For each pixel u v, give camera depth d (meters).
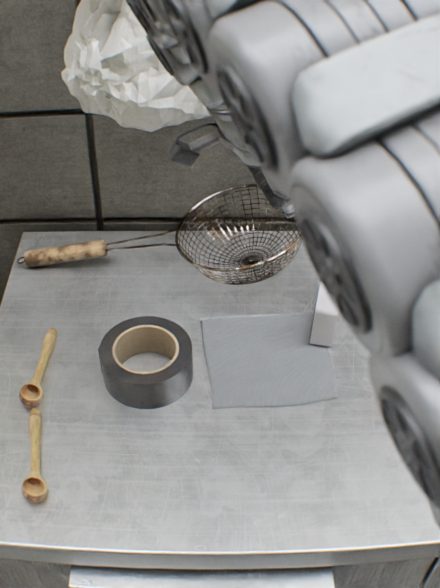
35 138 1.070
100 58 0.892
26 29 0.951
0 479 0.801
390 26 0.261
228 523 0.768
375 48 0.253
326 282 0.293
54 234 1.148
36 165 1.103
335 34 0.260
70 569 0.791
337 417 0.881
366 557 0.753
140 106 0.902
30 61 0.985
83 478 0.809
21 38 0.960
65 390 0.908
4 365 0.937
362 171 0.241
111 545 0.743
